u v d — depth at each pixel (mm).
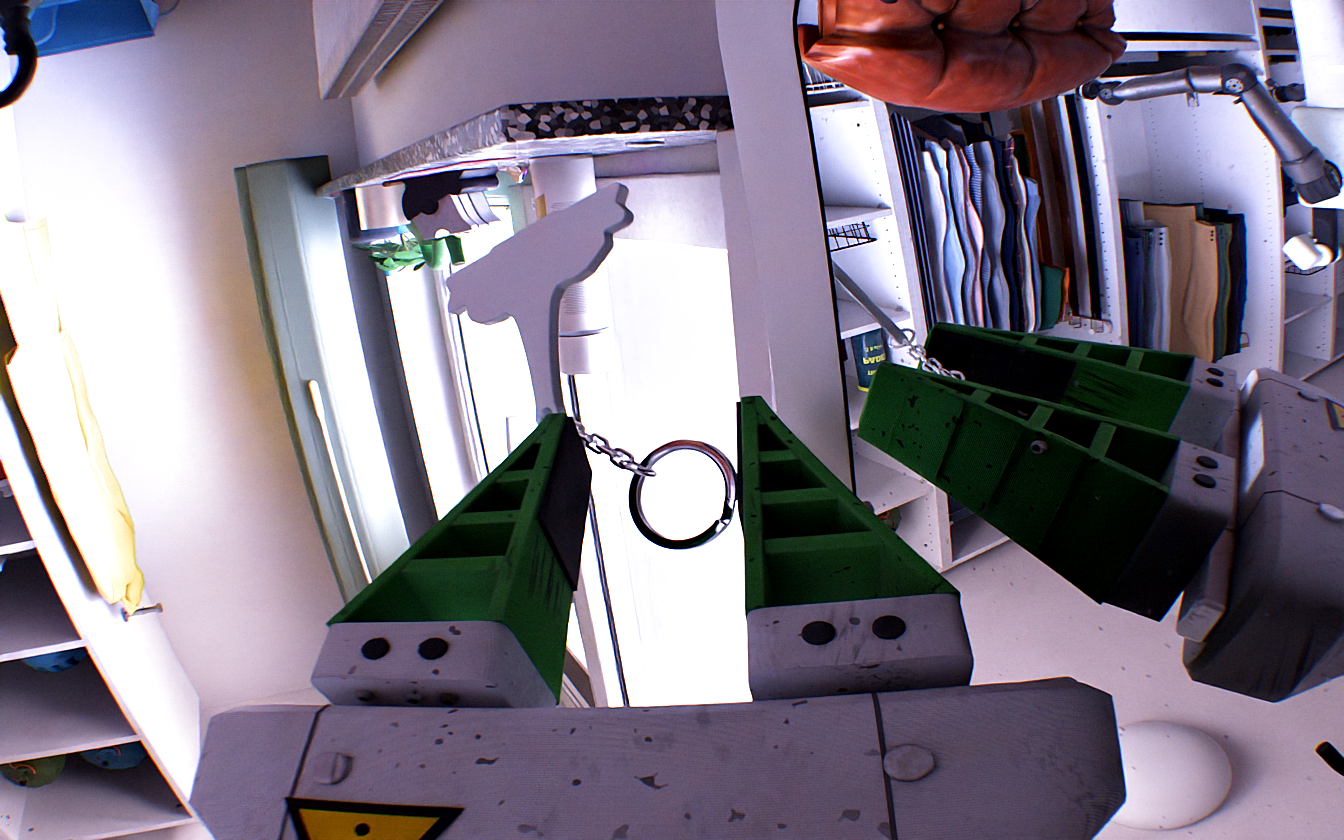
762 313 466
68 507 1353
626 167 812
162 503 1905
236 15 1614
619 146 574
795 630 115
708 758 97
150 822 1535
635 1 490
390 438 2117
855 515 135
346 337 1763
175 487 1909
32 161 1522
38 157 1526
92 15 1425
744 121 167
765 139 163
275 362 1743
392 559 1977
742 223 458
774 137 160
